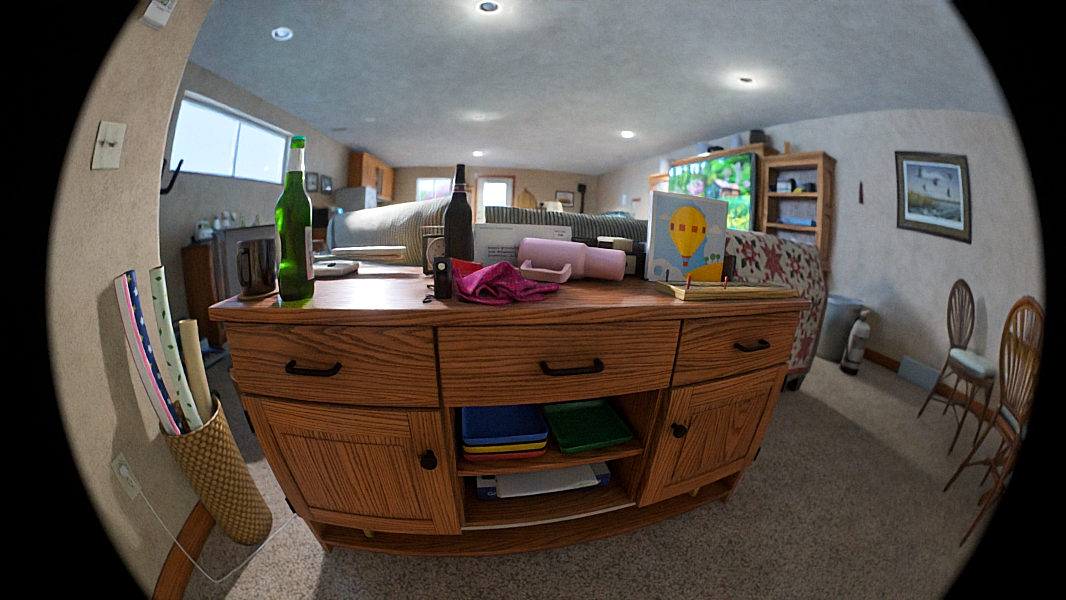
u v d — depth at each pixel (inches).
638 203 244.86
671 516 28.15
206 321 54.98
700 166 141.25
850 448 33.56
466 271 22.19
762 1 35.80
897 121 44.17
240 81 54.91
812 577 14.73
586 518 28.39
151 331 12.78
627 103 121.02
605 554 25.72
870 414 40.89
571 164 277.50
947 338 34.65
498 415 25.46
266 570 13.45
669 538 26.98
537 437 22.34
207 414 16.90
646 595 19.81
